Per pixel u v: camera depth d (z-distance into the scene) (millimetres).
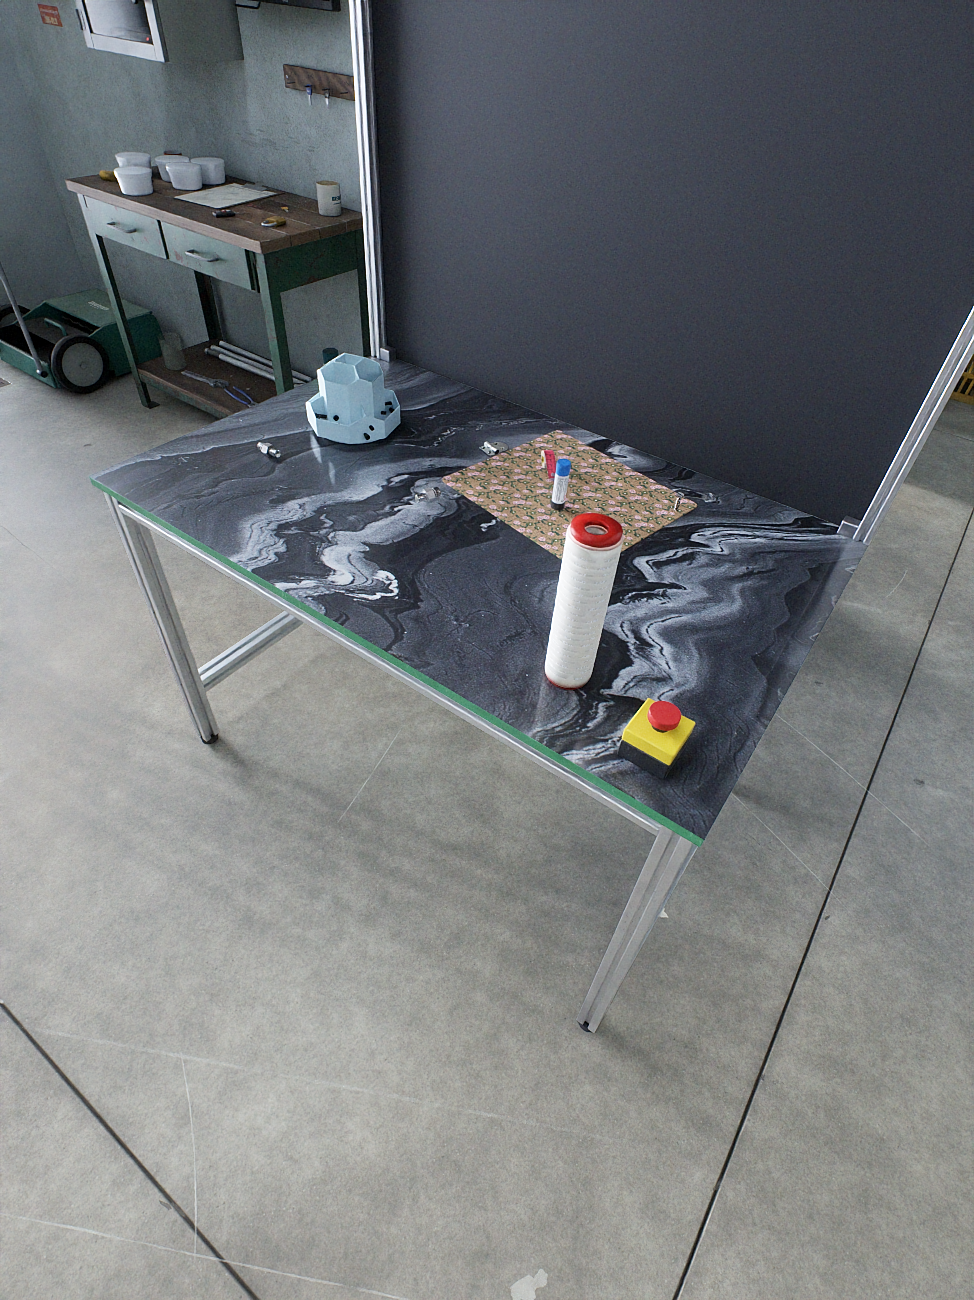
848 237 1069
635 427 1461
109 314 3236
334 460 1381
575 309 1394
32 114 3214
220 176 2588
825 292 1127
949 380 1076
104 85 2848
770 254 1143
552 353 1479
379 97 1388
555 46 1158
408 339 1687
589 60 1140
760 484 1371
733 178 1114
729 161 1105
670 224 1206
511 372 1566
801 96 1010
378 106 1400
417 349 1688
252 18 2292
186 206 2363
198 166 2494
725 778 889
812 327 1166
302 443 1421
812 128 1023
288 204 2460
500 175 1332
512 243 1394
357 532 1215
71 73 2920
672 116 1116
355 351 2856
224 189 2539
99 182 2515
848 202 1046
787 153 1056
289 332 3022
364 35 1311
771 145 1062
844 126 1000
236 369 3047
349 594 1098
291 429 1459
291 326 2994
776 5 972
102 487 1280
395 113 1387
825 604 1153
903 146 976
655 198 1197
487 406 1590
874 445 1211
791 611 1135
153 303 3480
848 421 1214
